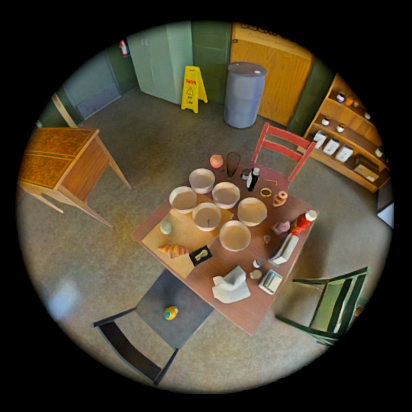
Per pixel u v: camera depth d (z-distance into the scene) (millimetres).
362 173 1776
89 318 1281
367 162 1735
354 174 1848
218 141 2214
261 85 1813
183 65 2178
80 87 2191
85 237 1625
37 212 1764
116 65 2431
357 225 1638
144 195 1843
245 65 1824
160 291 1001
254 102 1976
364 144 1587
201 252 796
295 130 2214
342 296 759
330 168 1997
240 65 1821
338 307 734
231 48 1887
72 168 1029
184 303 969
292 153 1194
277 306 1327
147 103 2685
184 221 887
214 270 776
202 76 2396
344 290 775
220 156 1010
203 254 791
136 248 1574
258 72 1732
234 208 922
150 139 2257
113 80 2577
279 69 1784
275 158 2068
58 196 1082
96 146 1194
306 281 1227
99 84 2422
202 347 1200
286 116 2211
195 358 1162
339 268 1445
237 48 1847
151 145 2201
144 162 2065
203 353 1179
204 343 1214
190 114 2501
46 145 1089
